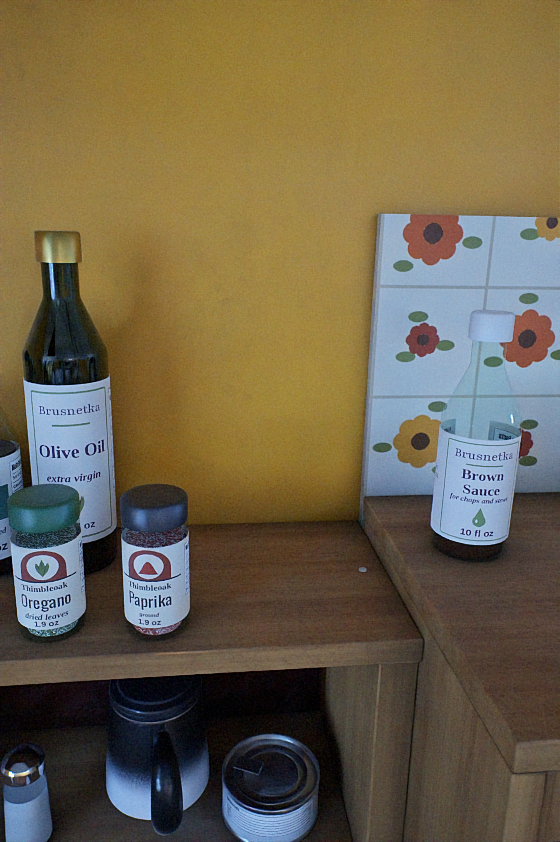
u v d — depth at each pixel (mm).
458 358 606
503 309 598
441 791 436
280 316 589
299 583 532
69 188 540
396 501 623
